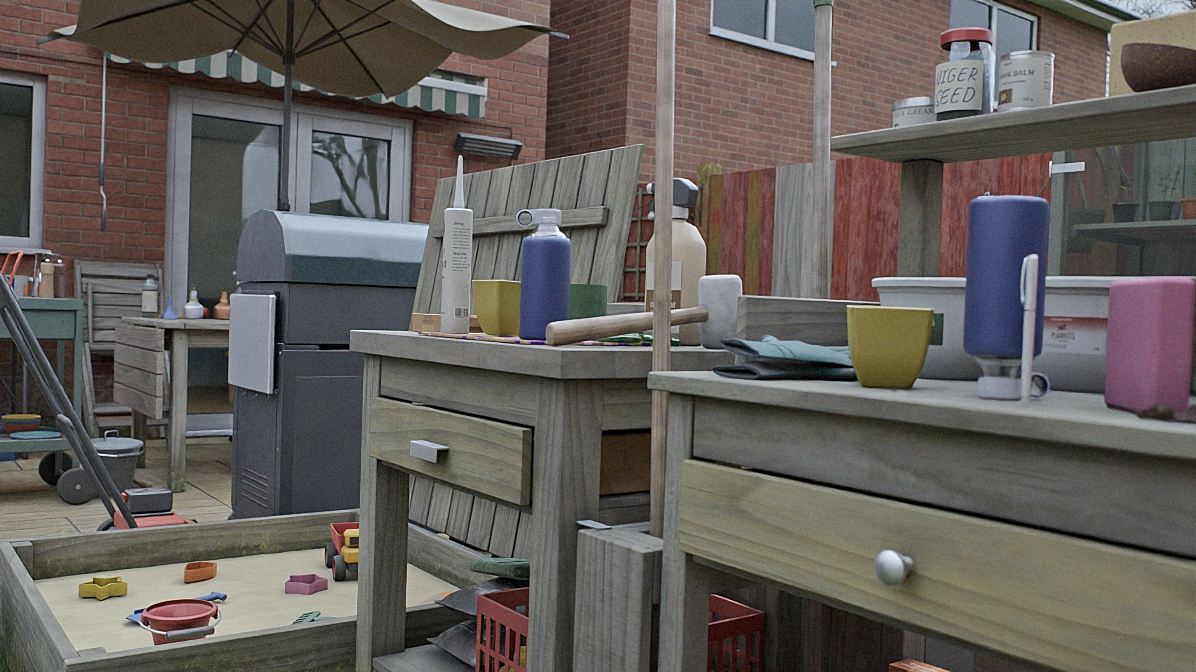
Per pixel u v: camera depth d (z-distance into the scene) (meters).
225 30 5.373
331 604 2.363
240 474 3.372
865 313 1.086
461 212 1.705
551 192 2.604
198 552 2.741
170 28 5.258
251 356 3.191
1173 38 1.185
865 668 1.579
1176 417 0.827
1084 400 1.030
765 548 1.097
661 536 1.366
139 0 4.750
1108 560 0.798
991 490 0.903
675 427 1.242
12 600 2.216
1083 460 0.836
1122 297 0.918
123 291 5.717
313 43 5.253
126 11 4.855
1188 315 0.838
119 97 5.810
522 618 1.598
